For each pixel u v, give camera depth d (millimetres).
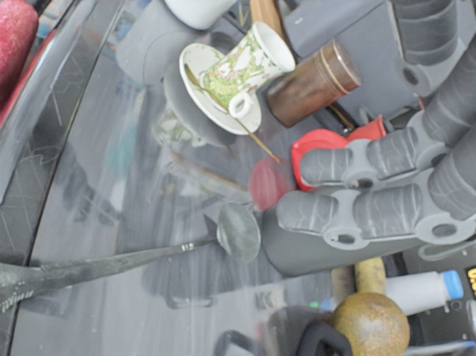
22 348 105
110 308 141
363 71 475
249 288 219
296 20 449
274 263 246
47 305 121
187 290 180
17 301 110
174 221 195
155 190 194
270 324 219
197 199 219
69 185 152
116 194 171
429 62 64
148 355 144
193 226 205
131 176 184
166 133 223
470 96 52
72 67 179
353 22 399
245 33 423
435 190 57
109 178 172
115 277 150
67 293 129
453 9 53
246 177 275
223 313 192
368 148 78
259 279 231
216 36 353
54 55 173
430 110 64
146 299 158
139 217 177
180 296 174
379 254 204
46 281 120
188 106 256
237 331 194
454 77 55
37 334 112
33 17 238
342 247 79
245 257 212
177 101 248
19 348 105
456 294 337
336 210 75
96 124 180
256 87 264
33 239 126
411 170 72
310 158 84
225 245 210
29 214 128
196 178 227
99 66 200
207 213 220
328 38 421
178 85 258
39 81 159
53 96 161
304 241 224
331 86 328
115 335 137
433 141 64
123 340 139
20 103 147
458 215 54
